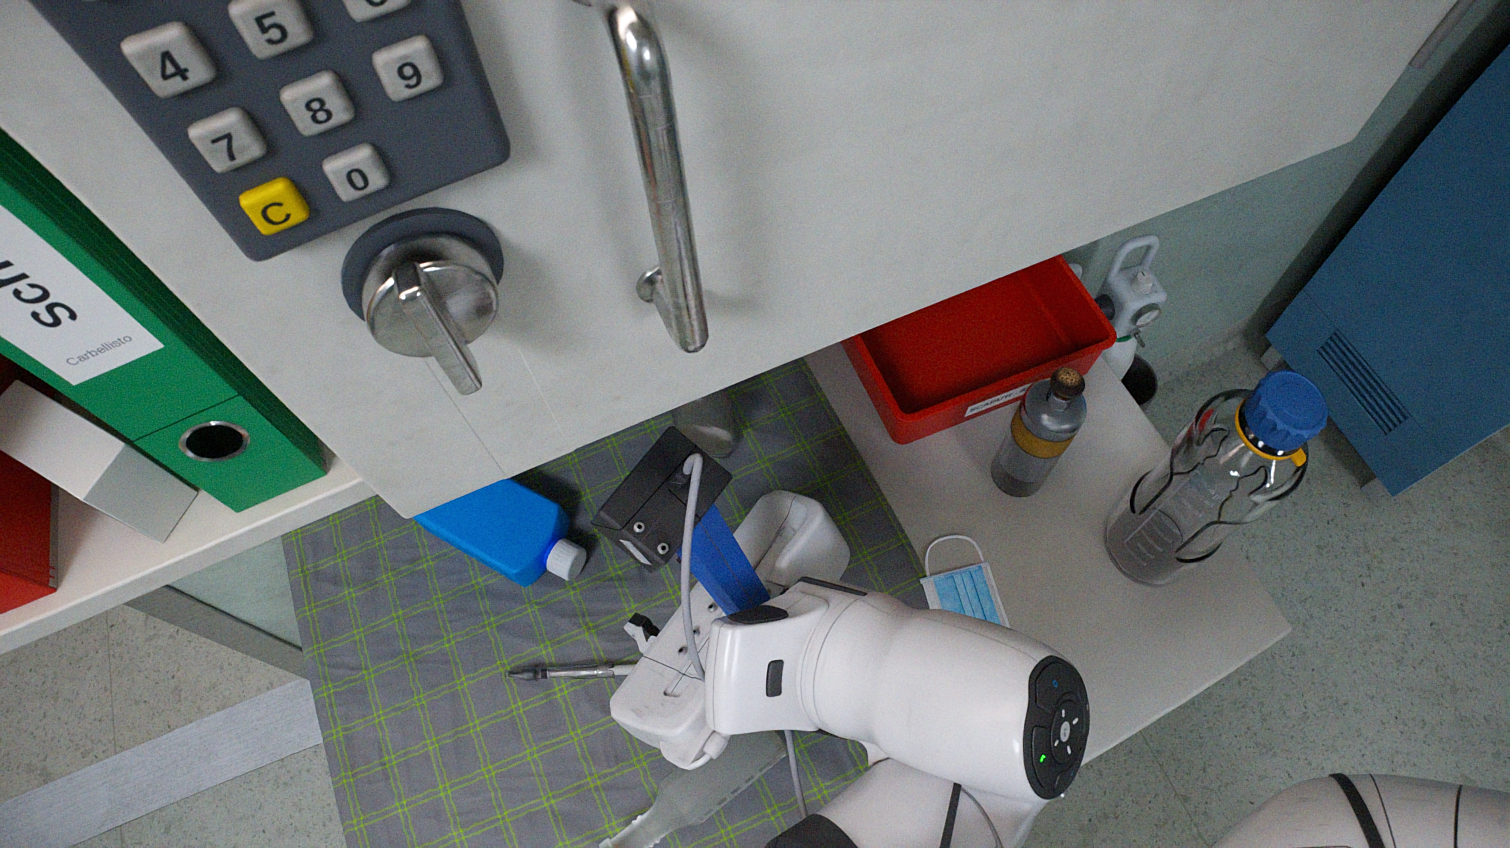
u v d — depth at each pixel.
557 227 0.258
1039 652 0.389
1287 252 1.594
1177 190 0.421
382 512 0.781
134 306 0.237
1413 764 1.431
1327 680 1.521
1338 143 0.463
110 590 0.333
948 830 0.378
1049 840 1.409
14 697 1.551
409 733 0.678
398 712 0.687
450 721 0.684
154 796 1.453
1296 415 0.502
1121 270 1.080
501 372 0.306
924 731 0.389
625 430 0.819
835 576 0.561
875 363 0.847
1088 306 0.800
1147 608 0.719
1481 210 1.208
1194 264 1.413
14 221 0.197
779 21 0.228
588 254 0.275
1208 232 1.323
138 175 0.175
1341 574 1.628
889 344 0.858
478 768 0.664
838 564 0.562
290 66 0.163
